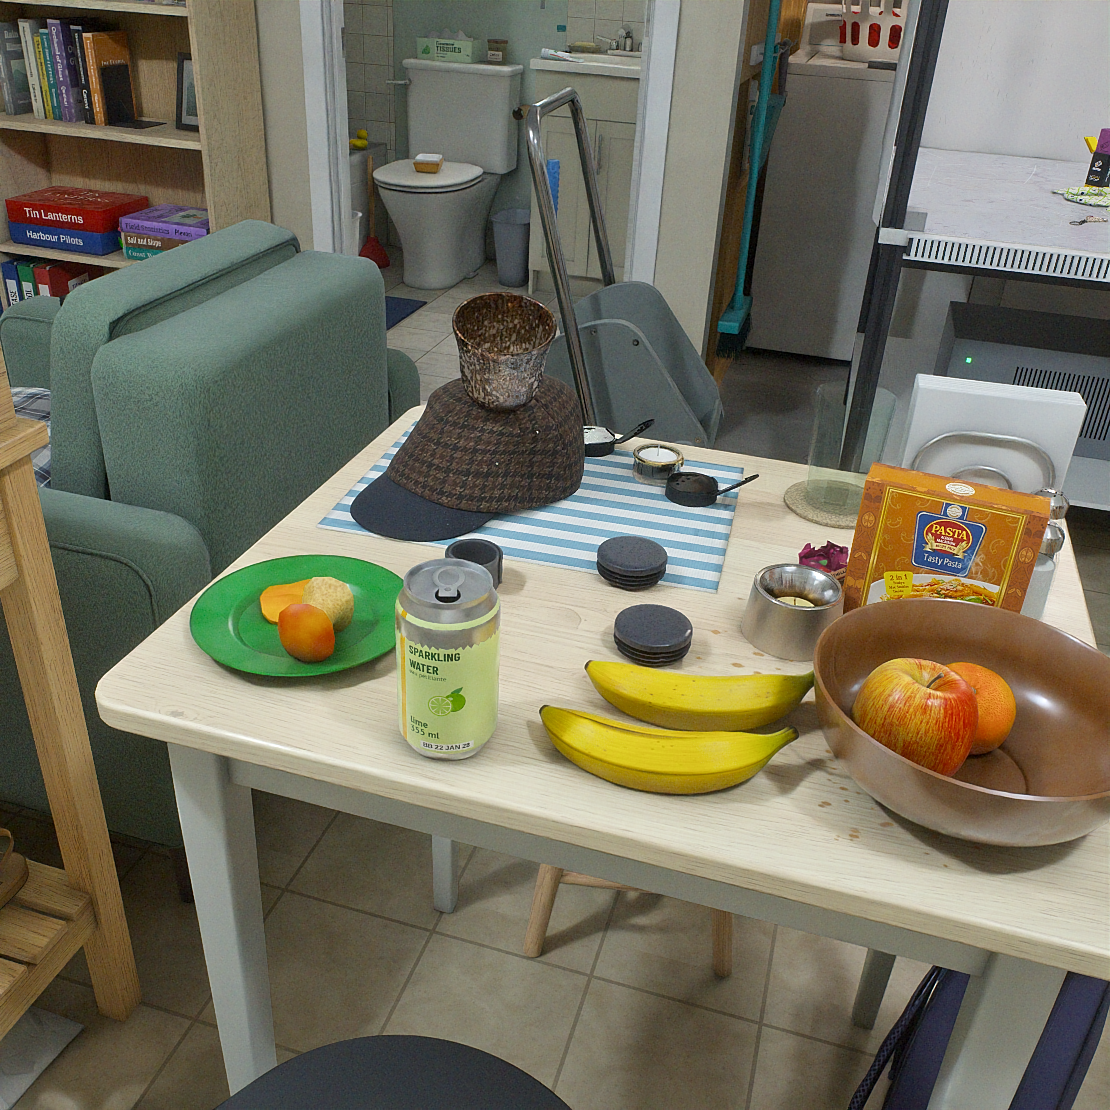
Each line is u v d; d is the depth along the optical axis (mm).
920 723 652
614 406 1642
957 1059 724
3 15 2803
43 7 2838
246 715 741
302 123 2811
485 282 4344
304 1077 840
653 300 1770
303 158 2855
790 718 768
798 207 3440
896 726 657
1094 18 2776
